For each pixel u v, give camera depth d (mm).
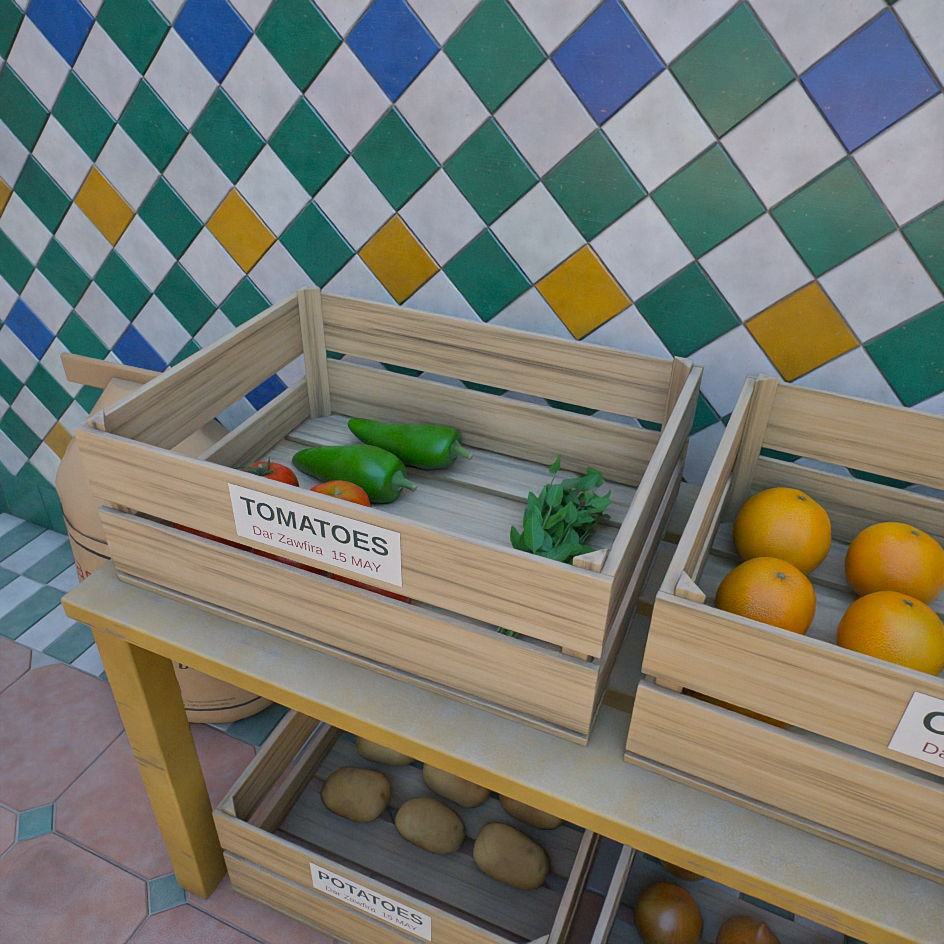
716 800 512
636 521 508
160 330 1042
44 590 1291
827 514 704
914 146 607
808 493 702
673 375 695
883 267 657
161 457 562
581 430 764
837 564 693
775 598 572
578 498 723
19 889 898
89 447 590
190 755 790
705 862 484
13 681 1139
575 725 536
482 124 734
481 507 749
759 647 439
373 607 555
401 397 829
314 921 857
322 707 571
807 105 621
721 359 753
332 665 598
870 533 636
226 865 872
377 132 778
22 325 1153
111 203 966
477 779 538
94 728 1076
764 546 644
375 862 924
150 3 808
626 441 751
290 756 935
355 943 844
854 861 481
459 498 760
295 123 809
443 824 921
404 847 939
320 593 571
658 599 452
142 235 971
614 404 736
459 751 538
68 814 973
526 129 718
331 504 519
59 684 1136
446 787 969
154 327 1044
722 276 713
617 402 733
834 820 480
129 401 619
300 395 843
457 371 785
